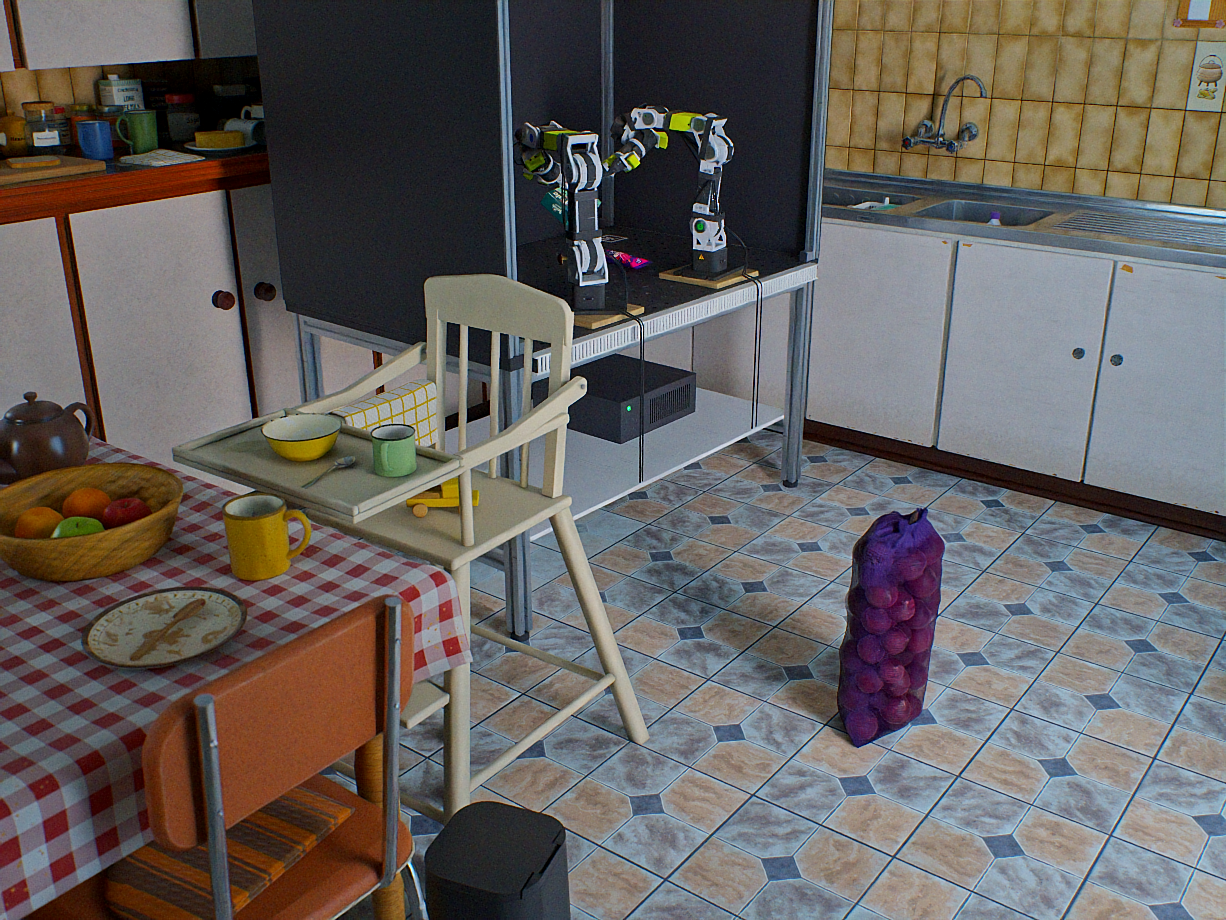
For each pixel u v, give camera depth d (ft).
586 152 9.519
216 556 5.496
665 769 8.063
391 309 9.325
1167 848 7.328
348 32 8.738
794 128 11.432
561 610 10.070
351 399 7.487
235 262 10.967
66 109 11.241
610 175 10.881
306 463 6.478
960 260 11.900
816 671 9.190
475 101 8.124
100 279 9.894
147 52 10.087
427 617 5.236
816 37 11.021
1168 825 7.526
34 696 4.435
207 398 10.981
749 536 11.386
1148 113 12.113
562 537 7.573
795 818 7.595
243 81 12.163
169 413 10.697
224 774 4.142
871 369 12.849
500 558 9.423
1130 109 12.203
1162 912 6.829
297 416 6.715
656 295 10.338
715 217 10.610
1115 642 9.581
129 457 6.553
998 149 13.120
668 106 12.283
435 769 8.064
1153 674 9.144
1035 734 8.427
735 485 12.514
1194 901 6.909
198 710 3.877
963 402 12.325
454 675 6.816
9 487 5.594
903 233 12.181
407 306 9.192
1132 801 7.744
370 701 4.656
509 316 7.393
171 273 10.404
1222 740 8.357
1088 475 11.760
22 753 4.103
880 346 12.704
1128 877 7.094
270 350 11.426
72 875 4.096
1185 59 11.770
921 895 6.959
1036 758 8.170
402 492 6.091
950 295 12.132
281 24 9.196
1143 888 7.008
